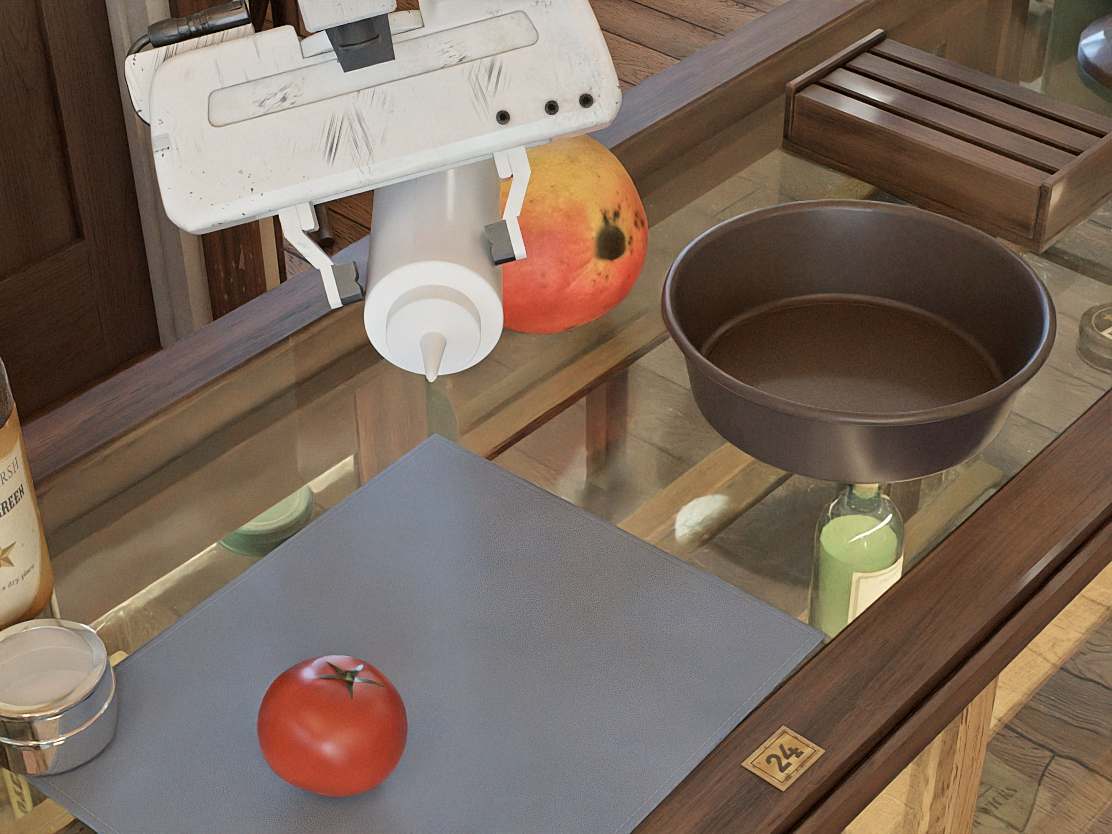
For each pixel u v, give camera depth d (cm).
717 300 113.6
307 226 83.3
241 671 92.3
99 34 264.8
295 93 82.6
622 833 84.3
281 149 82.4
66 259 276.7
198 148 82.3
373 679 85.0
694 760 87.6
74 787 86.6
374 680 84.9
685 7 389.6
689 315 110.7
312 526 100.6
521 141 82.8
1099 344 158.6
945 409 98.6
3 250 269.3
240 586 97.0
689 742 88.4
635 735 88.8
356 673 85.1
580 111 82.6
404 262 82.4
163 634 94.3
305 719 82.5
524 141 82.8
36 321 277.2
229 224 84.0
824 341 113.5
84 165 272.2
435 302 81.7
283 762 83.3
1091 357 160.0
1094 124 124.8
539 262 107.2
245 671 92.3
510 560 98.4
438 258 82.3
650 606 95.6
